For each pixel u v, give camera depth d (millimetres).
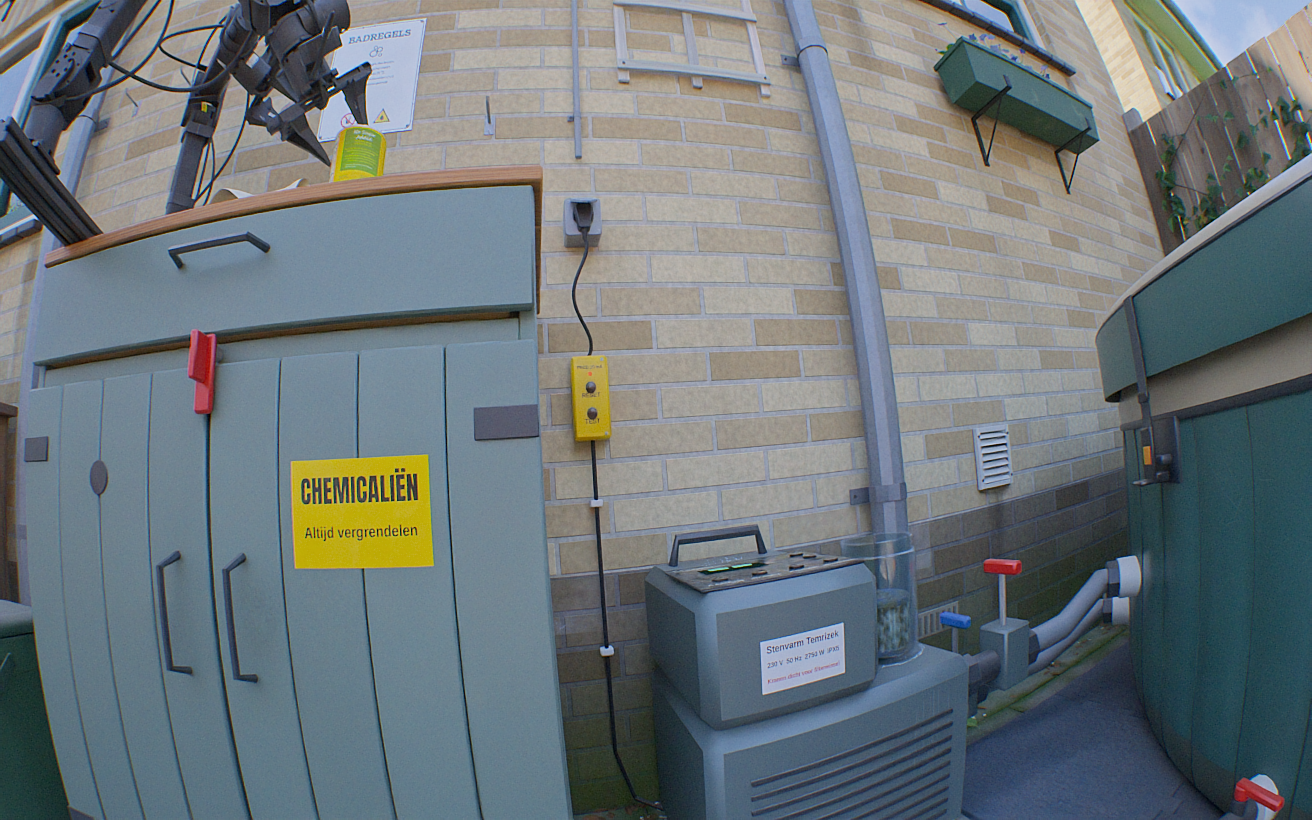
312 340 528
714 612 603
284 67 531
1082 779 596
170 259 481
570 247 1070
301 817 429
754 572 682
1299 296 229
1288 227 230
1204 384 438
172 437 459
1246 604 332
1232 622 354
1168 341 491
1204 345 407
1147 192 1673
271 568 468
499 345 548
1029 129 1393
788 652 610
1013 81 1259
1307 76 587
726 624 602
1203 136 1268
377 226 540
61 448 412
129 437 444
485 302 552
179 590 437
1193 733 405
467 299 548
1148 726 624
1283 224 237
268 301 504
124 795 365
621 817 892
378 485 504
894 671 686
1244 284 316
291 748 441
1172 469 529
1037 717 869
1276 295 265
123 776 371
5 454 669
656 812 903
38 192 329
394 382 522
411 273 540
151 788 381
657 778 952
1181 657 468
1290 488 267
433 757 474
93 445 428
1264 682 268
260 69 693
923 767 623
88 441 426
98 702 379
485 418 532
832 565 665
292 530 479
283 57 523
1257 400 328
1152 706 556
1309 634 207
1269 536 300
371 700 470
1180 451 508
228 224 503
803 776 591
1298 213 211
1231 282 339
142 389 455
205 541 454
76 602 392
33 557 377
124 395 447
